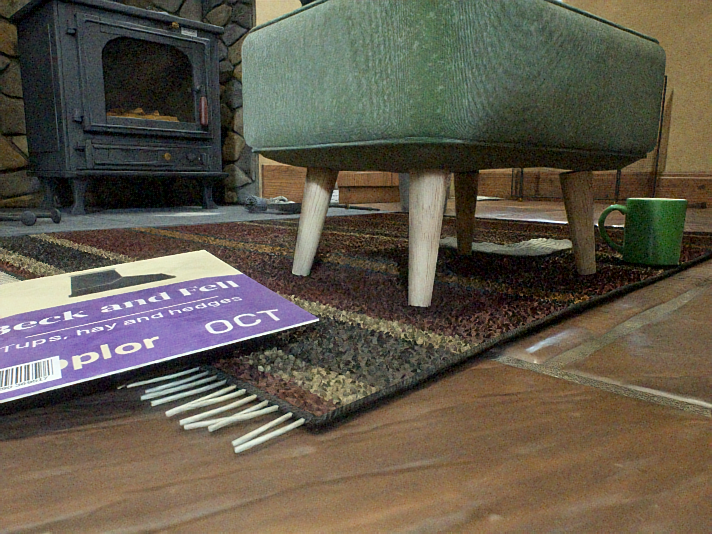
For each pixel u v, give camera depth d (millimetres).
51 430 285
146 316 372
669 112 2813
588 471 252
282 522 213
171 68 2104
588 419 307
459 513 220
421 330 443
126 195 2261
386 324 455
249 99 618
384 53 439
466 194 826
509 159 519
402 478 245
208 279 458
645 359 407
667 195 2847
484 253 891
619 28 585
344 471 250
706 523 214
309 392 317
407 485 239
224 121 2357
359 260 794
